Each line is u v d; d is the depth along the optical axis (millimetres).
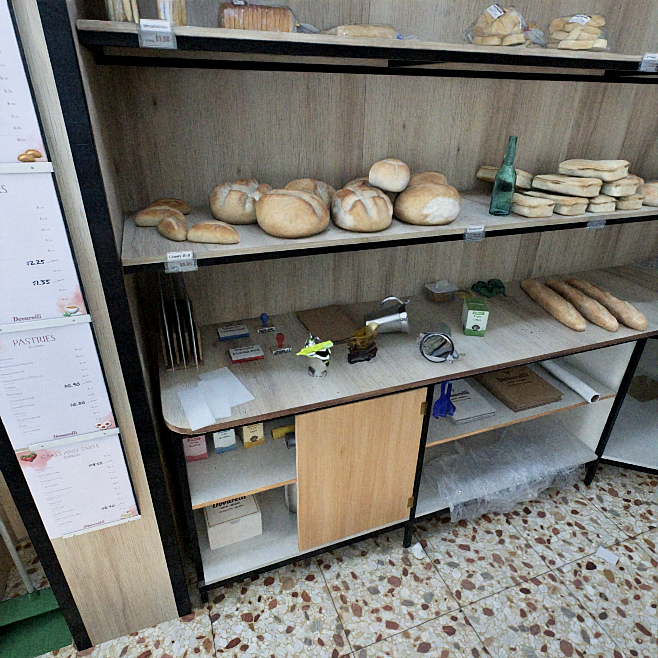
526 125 1950
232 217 1375
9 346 1040
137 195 1534
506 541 1995
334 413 1460
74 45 880
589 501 2201
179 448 1376
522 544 1983
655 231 2544
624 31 1918
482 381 2083
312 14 1482
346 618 1690
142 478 1352
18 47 821
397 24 1588
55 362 1093
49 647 1584
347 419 1493
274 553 1702
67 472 1235
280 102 1565
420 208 1395
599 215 1608
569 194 1614
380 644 1612
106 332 1122
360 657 1574
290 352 1645
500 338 1768
